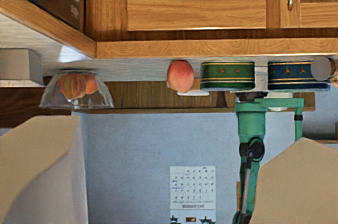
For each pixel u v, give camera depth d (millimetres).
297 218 174
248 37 2553
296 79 2624
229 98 5486
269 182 188
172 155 5502
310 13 2527
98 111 5510
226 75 2625
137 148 5516
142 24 2550
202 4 2544
